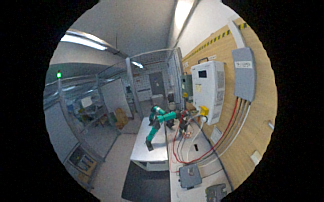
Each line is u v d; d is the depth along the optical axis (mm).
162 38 1651
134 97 1408
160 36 1511
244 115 151
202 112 400
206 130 601
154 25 926
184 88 867
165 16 609
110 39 929
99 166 579
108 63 1612
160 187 421
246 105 140
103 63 1373
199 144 566
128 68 1193
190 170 270
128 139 1705
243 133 133
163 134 907
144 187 410
